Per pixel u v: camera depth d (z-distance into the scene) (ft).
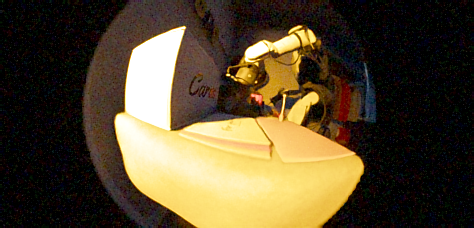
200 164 0.237
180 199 0.244
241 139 0.359
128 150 0.310
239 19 4.481
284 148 0.338
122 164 0.460
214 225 0.199
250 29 4.448
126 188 0.385
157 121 0.389
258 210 0.166
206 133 0.376
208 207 0.209
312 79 1.545
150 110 0.392
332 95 1.327
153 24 0.583
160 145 0.275
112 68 0.343
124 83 0.524
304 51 0.817
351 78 2.455
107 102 0.358
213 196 0.200
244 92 1.161
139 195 0.525
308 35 0.743
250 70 1.013
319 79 1.442
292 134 0.540
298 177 0.181
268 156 0.270
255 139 0.370
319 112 3.454
